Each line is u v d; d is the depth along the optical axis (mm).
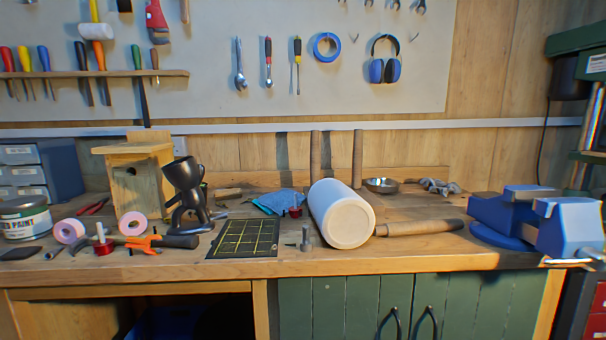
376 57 1096
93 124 1155
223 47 1069
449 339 714
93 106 1078
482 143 1228
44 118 1114
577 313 780
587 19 1112
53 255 637
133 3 1022
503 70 1152
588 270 735
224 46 1068
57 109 1107
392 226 700
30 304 794
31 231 737
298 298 668
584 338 801
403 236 716
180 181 706
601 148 1252
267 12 1043
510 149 1239
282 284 657
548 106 1160
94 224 841
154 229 758
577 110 1204
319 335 698
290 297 667
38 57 1057
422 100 1143
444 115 1192
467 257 621
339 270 619
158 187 857
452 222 733
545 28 1116
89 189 1200
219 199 1044
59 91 1090
